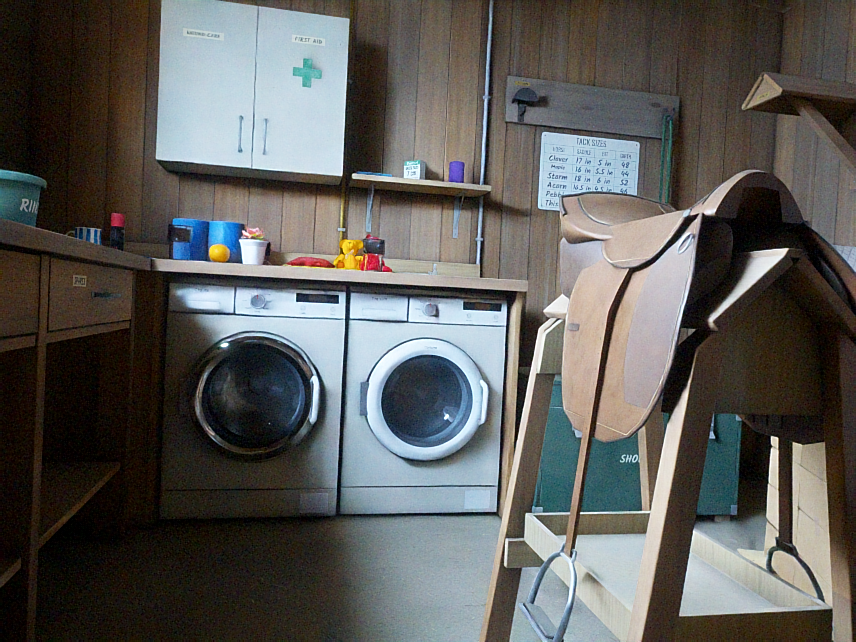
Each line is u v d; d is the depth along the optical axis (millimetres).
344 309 2399
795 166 3274
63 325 1486
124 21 2775
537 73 3148
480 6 3081
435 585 1909
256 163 2679
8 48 2486
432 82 3047
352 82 2974
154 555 2027
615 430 1032
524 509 1465
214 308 2282
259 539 2201
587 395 1143
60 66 2732
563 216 1367
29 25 2665
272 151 2690
